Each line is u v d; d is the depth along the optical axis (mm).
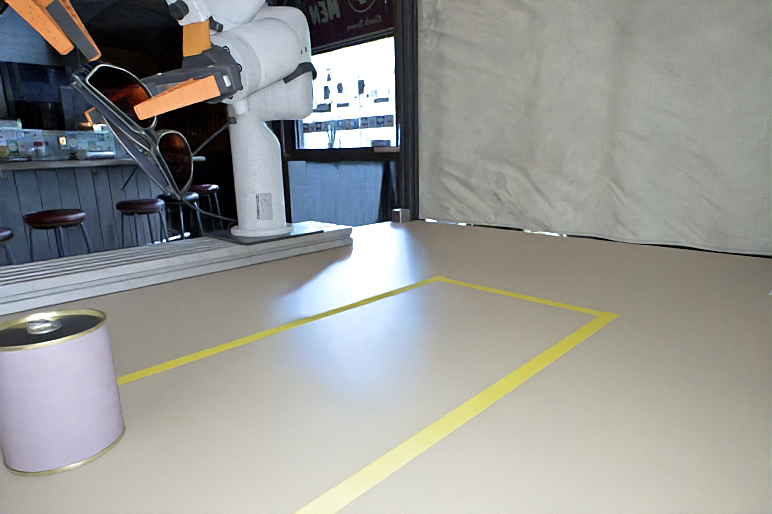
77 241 3376
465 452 332
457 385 425
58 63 6594
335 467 319
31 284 660
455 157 1312
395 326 571
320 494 294
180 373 462
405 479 306
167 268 797
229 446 345
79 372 319
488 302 651
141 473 318
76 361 317
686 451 327
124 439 356
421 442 344
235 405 401
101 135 3626
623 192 1016
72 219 2779
